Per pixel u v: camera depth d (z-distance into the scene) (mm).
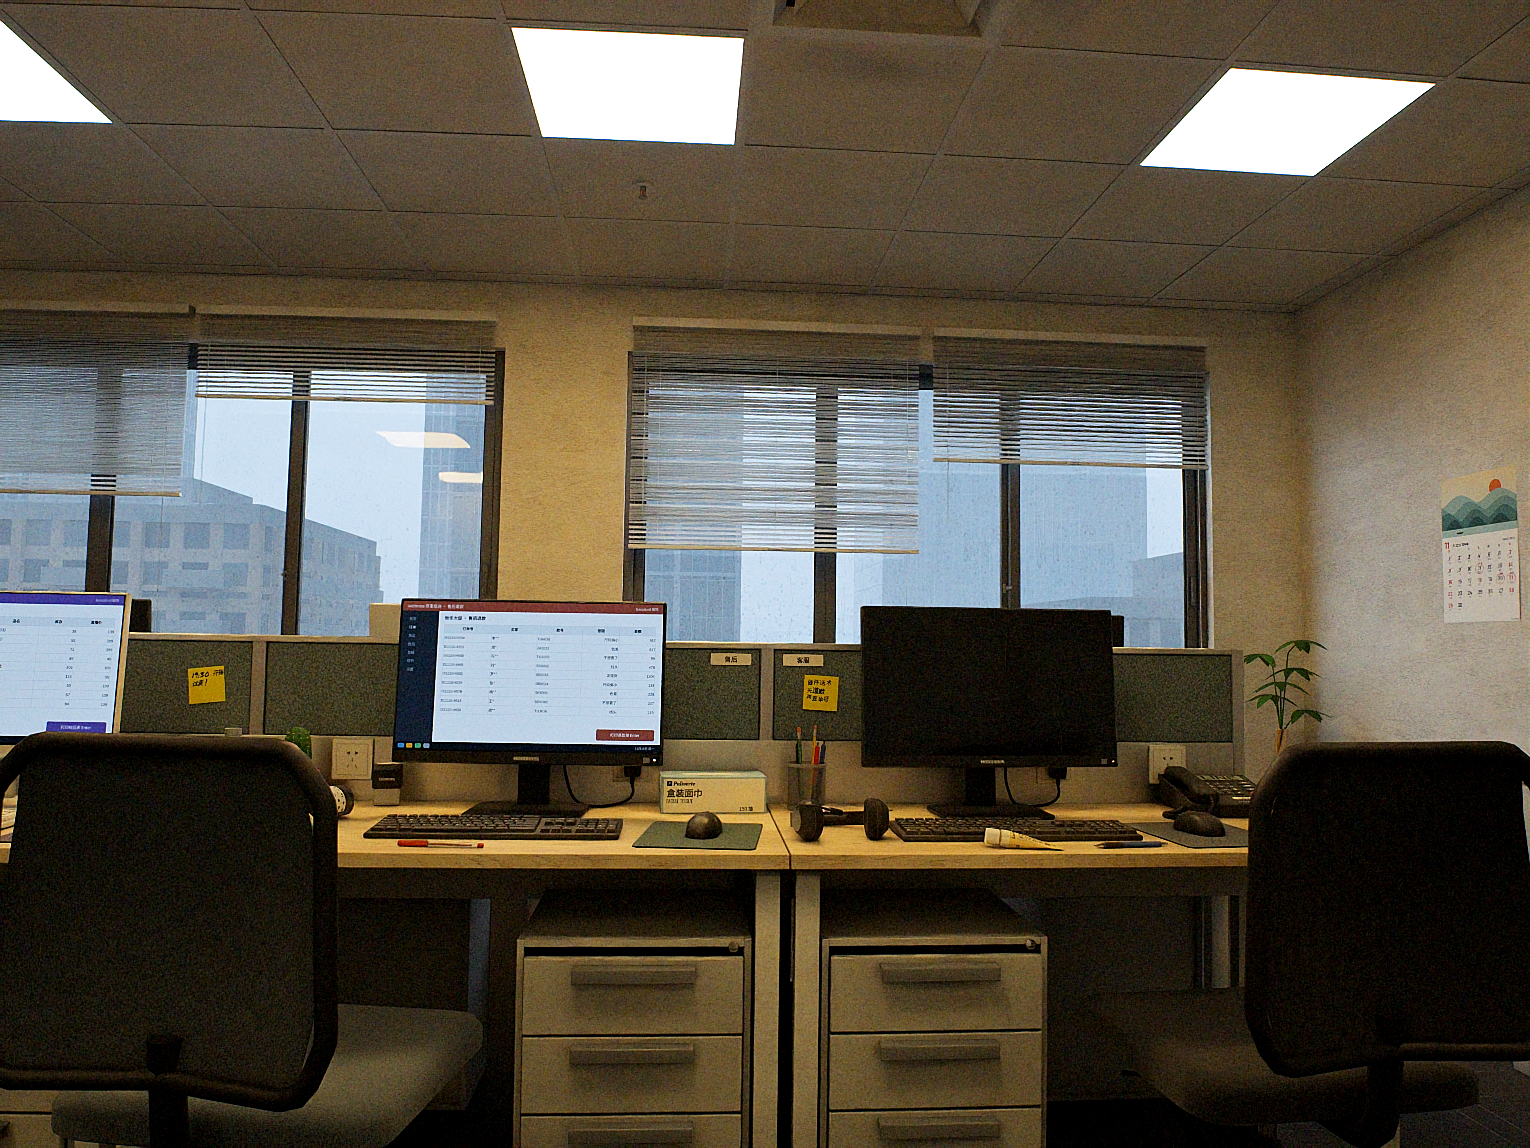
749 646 2366
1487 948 1462
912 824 1960
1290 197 3440
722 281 4358
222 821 1313
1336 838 1455
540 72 2756
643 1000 1755
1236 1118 1473
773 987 1778
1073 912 2483
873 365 4458
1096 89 2805
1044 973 1822
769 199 3550
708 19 2519
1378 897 1470
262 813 1297
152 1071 1278
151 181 3436
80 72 2757
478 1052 2490
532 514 4354
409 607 2162
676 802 2171
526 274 4300
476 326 4353
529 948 1827
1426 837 1476
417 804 2230
